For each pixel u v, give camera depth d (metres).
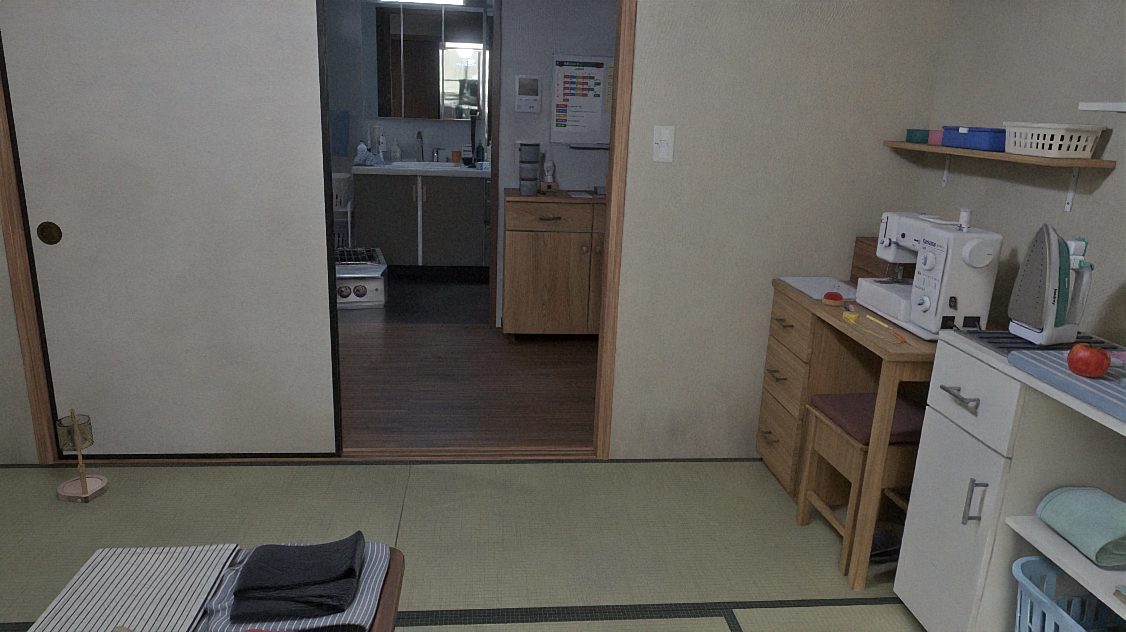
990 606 1.728
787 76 2.534
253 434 2.715
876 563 2.259
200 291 2.561
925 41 2.547
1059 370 1.518
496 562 2.188
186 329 2.590
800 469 2.536
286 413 2.705
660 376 2.781
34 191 2.425
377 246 5.540
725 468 2.814
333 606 1.377
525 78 4.056
